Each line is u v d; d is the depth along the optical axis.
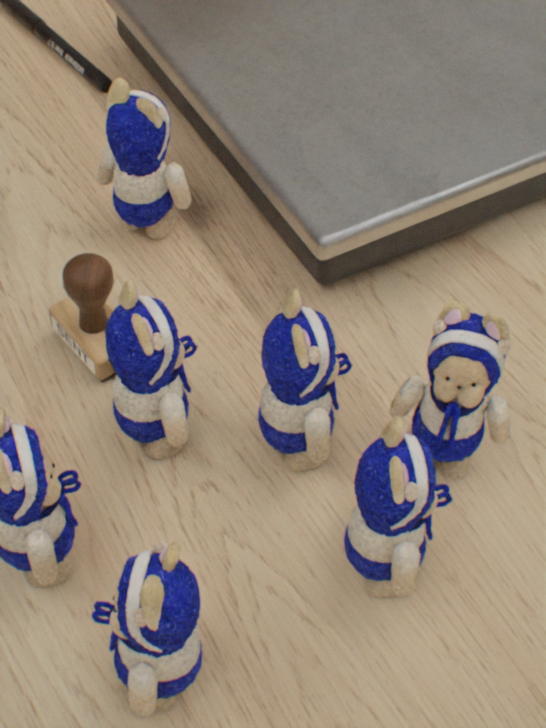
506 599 0.520
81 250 0.675
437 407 0.530
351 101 0.674
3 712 0.484
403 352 0.621
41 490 0.468
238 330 0.632
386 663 0.499
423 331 0.631
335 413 0.594
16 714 0.483
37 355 0.621
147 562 0.427
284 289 0.653
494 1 0.747
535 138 0.651
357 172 0.631
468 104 0.672
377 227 0.607
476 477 0.566
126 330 0.508
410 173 0.630
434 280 0.657
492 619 0.513
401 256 0.670
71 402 0.599
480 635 0.508
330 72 0.693
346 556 0.513
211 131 0.704
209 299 0.648
